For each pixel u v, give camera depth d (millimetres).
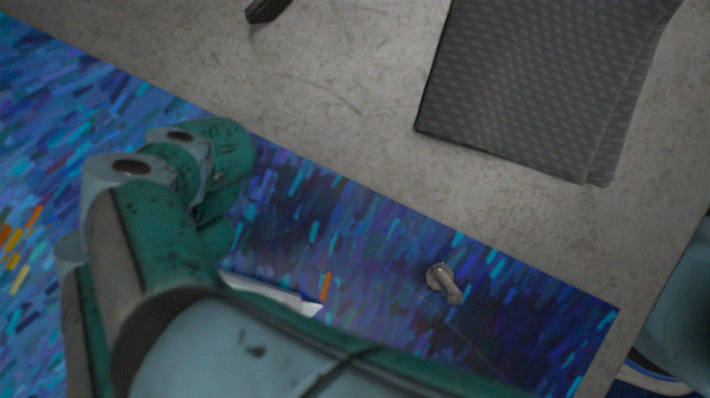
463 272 300
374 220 296
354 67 290
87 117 286
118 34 285
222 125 131
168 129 123
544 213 301
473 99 271
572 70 287
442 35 289
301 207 294
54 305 297
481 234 301
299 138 293
